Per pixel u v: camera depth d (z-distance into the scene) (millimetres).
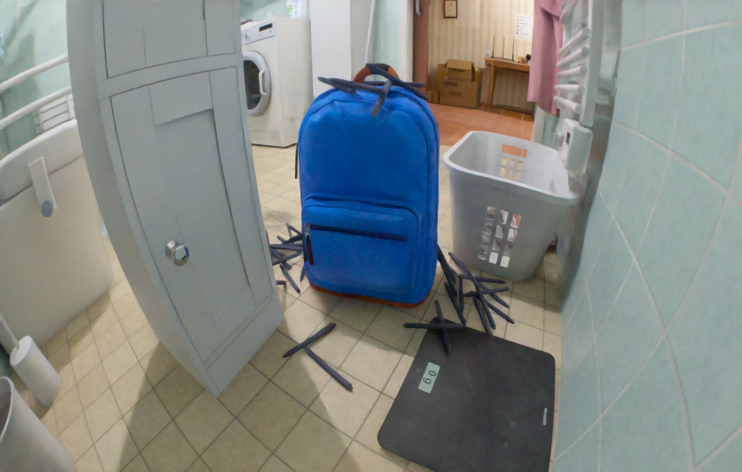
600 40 364
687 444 78
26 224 335
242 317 488
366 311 648
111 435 317
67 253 490
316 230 553
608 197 420
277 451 377
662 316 180
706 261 119
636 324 234
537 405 397
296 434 405
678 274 165
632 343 231
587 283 461
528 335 560
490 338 537
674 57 159
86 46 166
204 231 385
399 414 417
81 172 486
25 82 705
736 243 78
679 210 175
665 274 191
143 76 229
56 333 464
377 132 464
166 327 385
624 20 298
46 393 291
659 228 219
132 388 417
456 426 391
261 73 1582
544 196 535
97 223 615
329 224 540
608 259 377
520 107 4098
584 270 498
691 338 121
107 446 295
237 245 456
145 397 409
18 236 315
